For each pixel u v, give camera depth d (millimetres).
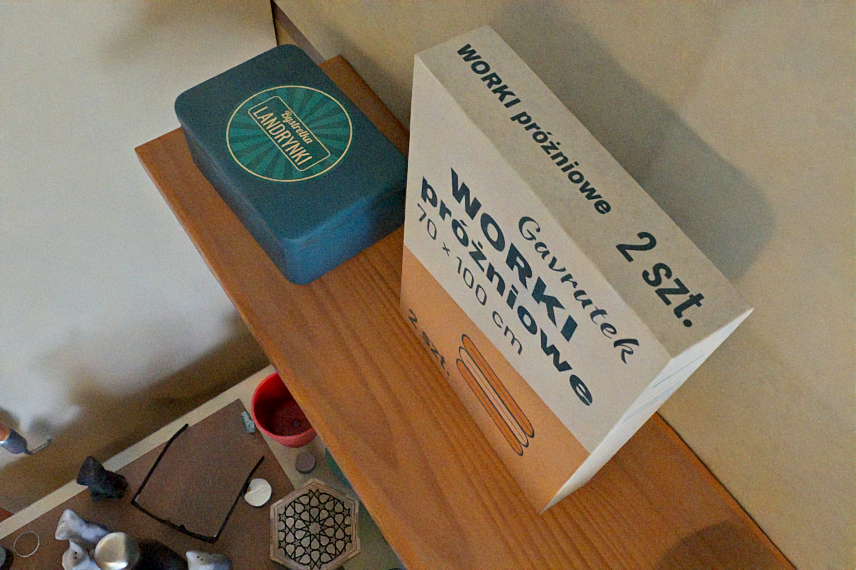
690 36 331
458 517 474
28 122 693
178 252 977
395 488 481
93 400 1130
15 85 657
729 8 306
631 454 498
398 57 582
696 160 365
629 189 295
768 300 372
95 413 1162
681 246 283
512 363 394
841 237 316
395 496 479
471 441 499
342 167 521
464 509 477
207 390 1331
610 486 487
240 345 1276
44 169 745
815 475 408
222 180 543
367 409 507
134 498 1060
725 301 272
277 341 529
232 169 516
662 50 349
